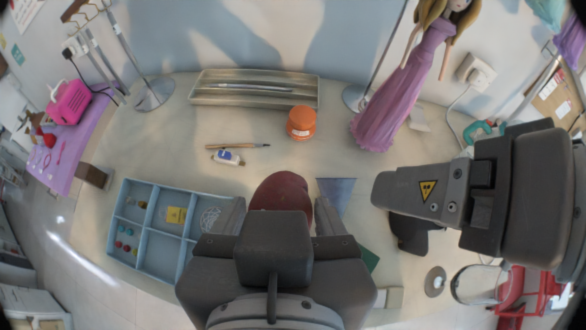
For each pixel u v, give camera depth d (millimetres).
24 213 780
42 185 1018
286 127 380
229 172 351
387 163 374
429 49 177
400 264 286
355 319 68
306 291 69
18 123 370
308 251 68
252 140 383
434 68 368
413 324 820
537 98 249
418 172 93
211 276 74
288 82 433
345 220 322
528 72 219
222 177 346
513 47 198
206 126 394
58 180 305
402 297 243
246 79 434
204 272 76
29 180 992
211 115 407
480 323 697
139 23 309
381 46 359
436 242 301
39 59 247
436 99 459
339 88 460
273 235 77
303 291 69
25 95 386
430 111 454
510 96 328
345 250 96
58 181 303
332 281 74
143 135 379
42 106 545
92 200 299
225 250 94
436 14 127
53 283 609
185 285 66
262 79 458
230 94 432
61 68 352
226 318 53
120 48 366
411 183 96
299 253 67
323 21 330
